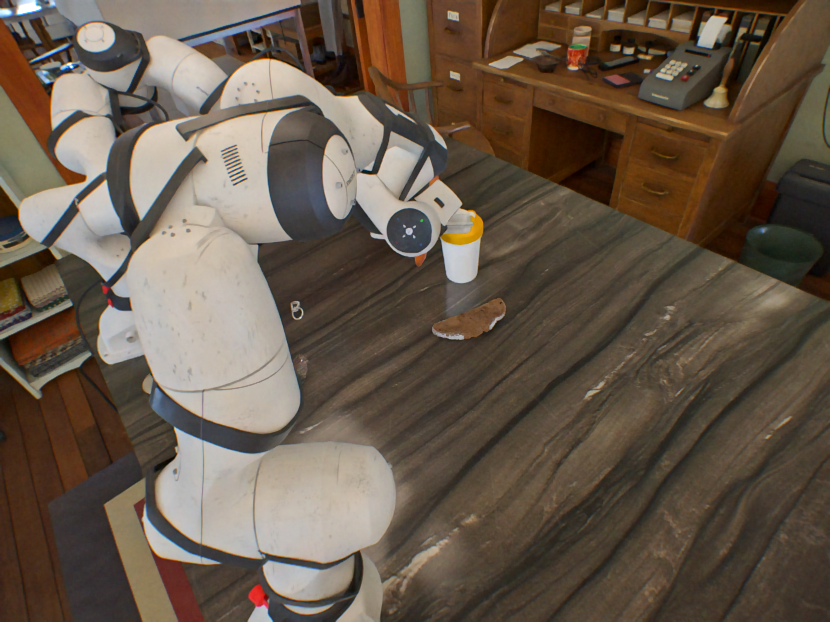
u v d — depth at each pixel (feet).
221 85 3.505
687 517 2.552
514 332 3.575
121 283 3.487
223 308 1.181
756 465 2.713
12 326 6.309
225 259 1.181
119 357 3.741
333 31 13.013
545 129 8.031
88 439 6.344
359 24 9.444
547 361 3.358
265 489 1.542
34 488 5.921
